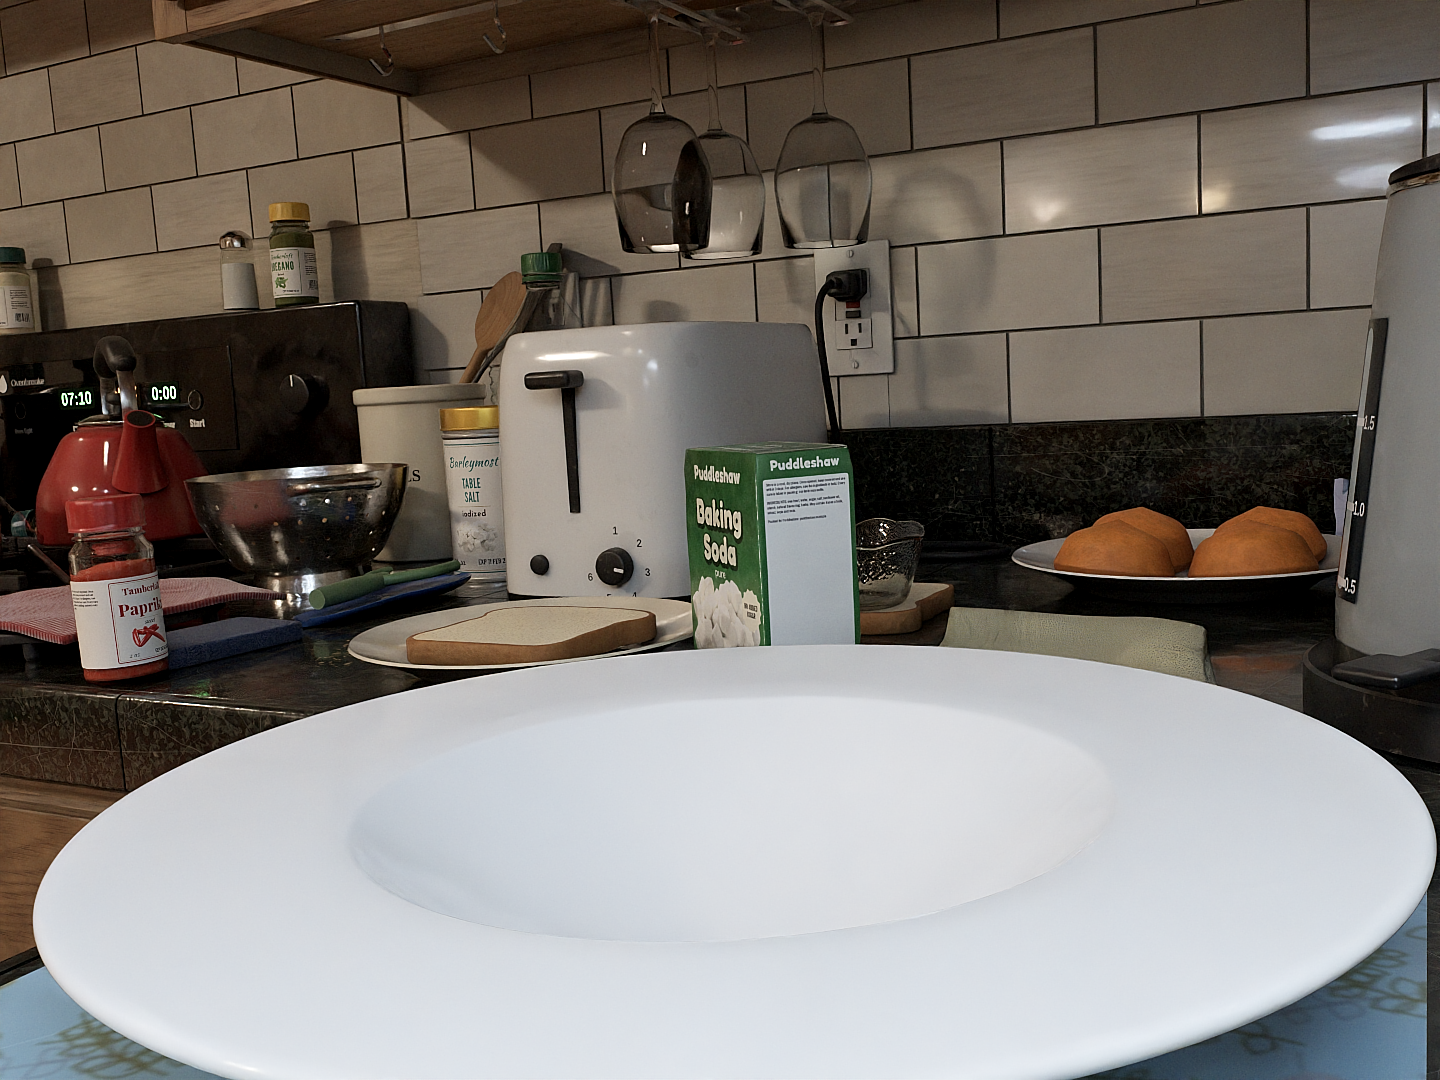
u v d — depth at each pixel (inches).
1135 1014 7.55
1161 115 41.15
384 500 42.84
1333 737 12.65
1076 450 43.45
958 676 16.26
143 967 8.99
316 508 41.18
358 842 11.97
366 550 43.26
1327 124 39.10
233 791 13.09
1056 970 8.24
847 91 45.61
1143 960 8.28
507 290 52.20
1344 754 12.12
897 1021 7.68
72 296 65.03
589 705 16.09
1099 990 7.90
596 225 50.85
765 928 13.67
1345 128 38.90
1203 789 11.60
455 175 53.51
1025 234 43.68
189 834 11.84
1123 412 42.87
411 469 48.57
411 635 28.63
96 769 29.44
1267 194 40.08
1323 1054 11.29
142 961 9.09
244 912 9.99
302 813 12.42
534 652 26.60
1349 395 39.81
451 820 13.70
